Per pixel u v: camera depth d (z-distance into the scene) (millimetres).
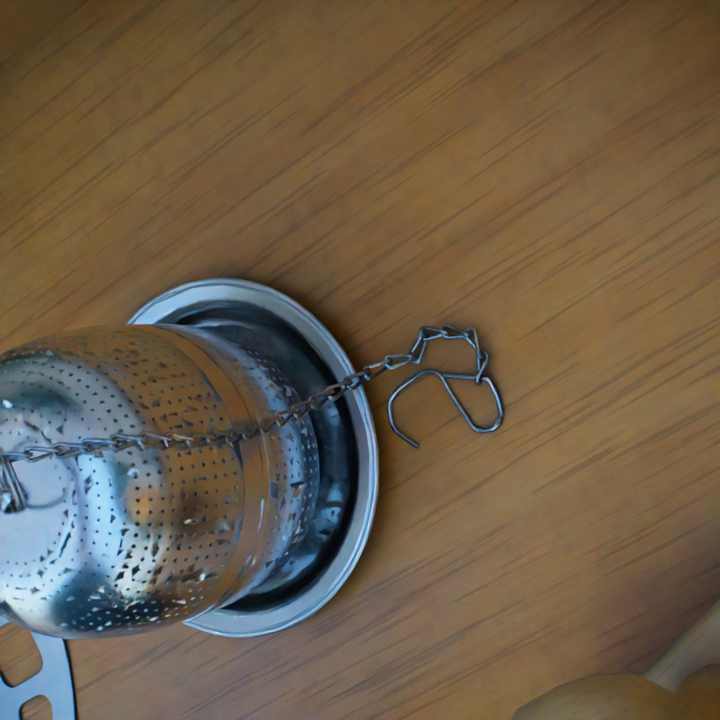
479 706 351
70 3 376
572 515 337
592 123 326
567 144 329
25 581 318
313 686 368
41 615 321
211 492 320
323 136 352
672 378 325
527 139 332
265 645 372
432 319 346
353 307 353
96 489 310
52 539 314
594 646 338
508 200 336
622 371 329
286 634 370
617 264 327
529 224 334
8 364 320
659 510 329
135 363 320
